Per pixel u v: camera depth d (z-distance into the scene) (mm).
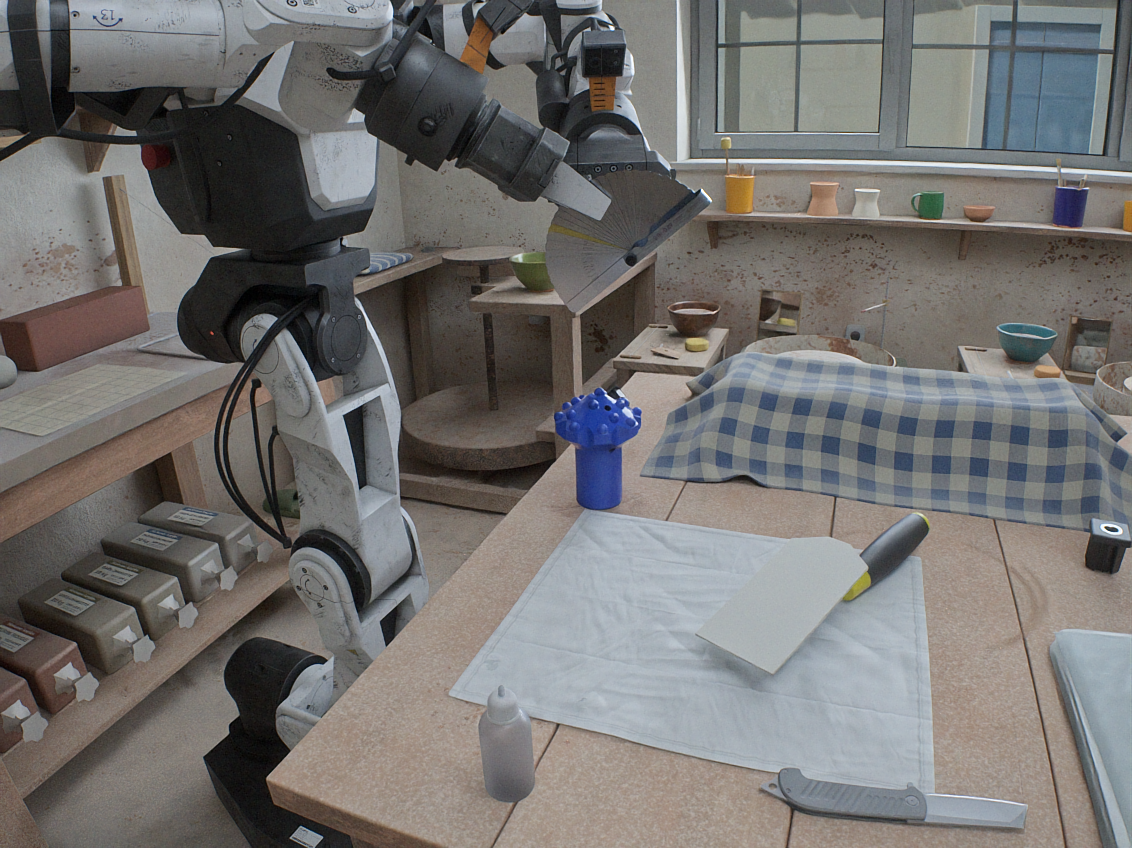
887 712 564
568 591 749
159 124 888
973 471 888
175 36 483
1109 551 700
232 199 866
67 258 1886
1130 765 461
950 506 862
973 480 886
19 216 1736
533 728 578
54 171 1810
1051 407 877
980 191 2481
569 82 897
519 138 590
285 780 531
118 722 1655
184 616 1687
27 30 424
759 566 772
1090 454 830
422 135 583
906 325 2742
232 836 1364
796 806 488
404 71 560
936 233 2588
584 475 893
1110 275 2402
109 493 2094
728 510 889
